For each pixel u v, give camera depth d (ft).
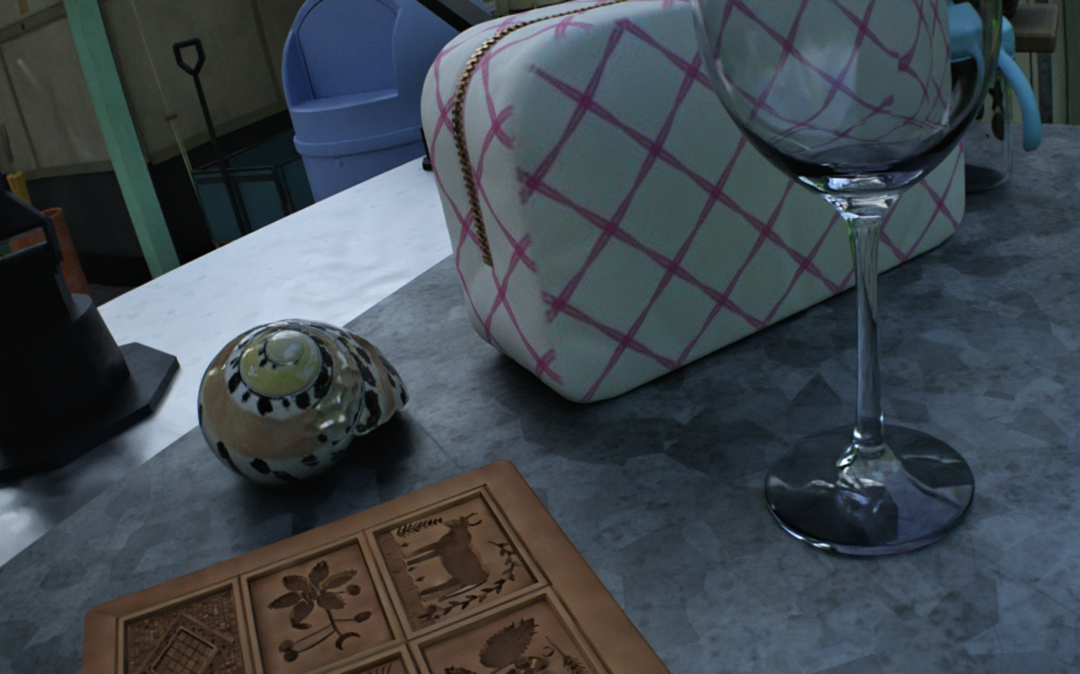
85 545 1.110
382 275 2.753
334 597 0.861
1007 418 0.987
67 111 11.190
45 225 2.100
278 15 12.052
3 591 1.038
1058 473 0.879
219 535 1.082
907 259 1.409
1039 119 1.455
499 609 0.793
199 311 2.799
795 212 1.217
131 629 0.857
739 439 1.066
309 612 0.848
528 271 1.090
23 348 2.017
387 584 0.852
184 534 1.097
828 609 0.790
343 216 3.461
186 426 2.073
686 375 1.229
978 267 1.354
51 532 1.153
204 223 11.428
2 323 2.101
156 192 10.767
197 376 2.330
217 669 0.786
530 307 1.120
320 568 0.909
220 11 11.229
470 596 0.826
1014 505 0.853
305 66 5.696
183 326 2.704
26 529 1.766
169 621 0.861
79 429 2.103
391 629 0.795
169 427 2.085
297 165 9.493
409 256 2.866
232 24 11.437
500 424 1.205
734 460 1.030
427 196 3.478
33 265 2.086
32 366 2.034
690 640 0.793
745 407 1.127
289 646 0.808
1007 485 0.883
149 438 2.052
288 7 12.177
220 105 11.464
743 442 1.059
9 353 2.008
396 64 5.137
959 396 1.049
